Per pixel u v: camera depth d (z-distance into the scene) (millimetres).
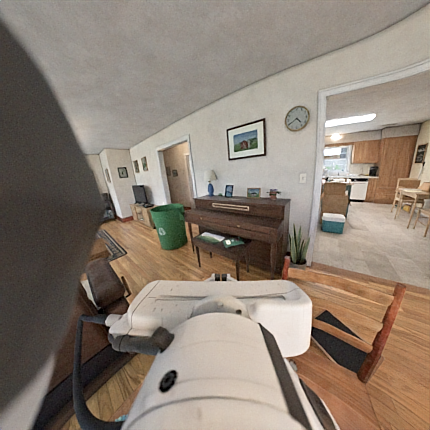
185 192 5008
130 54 961
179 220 2416
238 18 776
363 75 980
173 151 4810
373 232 2337
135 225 3943
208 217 1759
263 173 1803
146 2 635
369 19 772
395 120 2796
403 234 2118
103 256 2273
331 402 263
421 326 855
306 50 1050
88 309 605
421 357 712
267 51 1072
